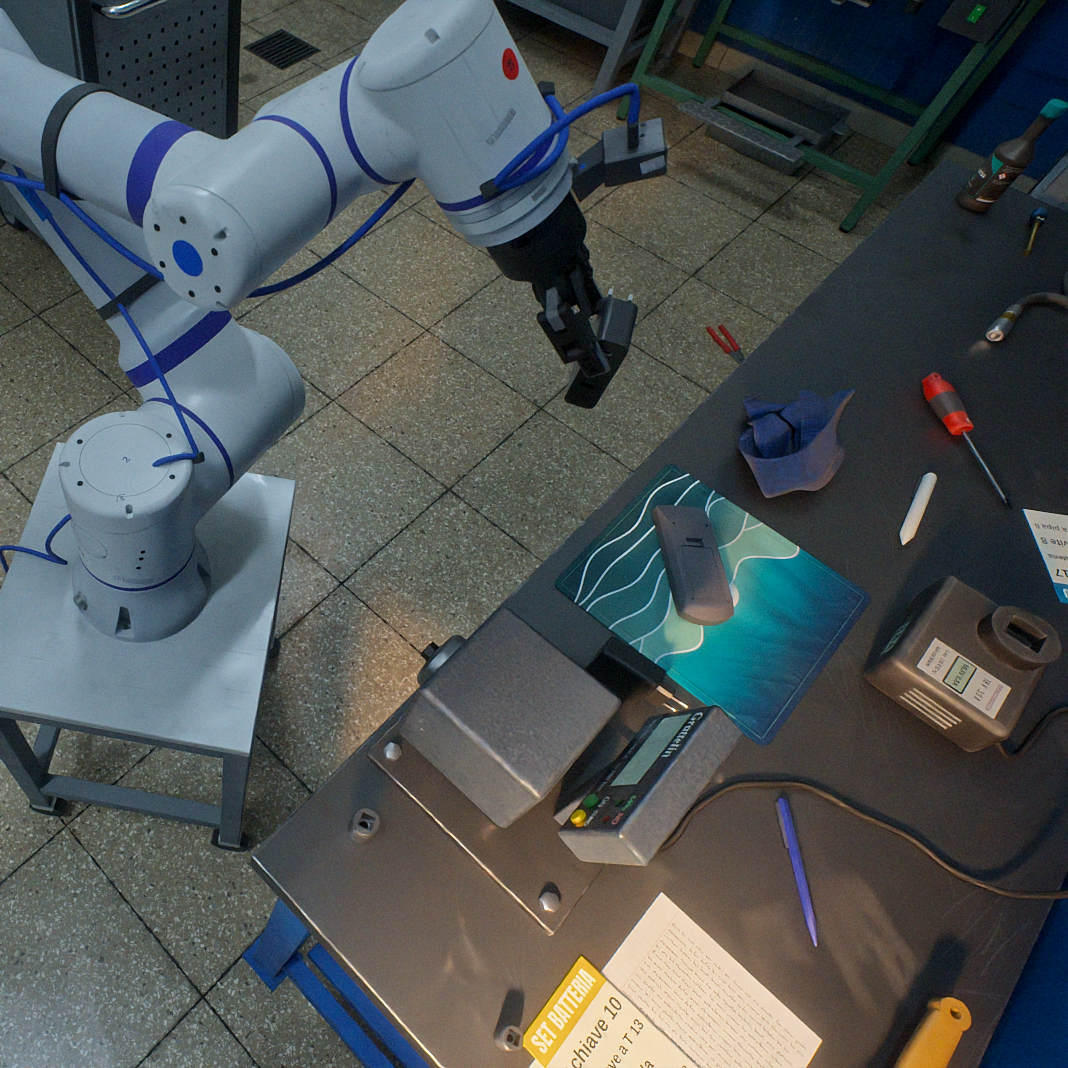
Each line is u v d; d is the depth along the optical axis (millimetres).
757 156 2846
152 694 1099
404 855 824
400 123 593
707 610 954
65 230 966
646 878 817
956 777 880
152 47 1772
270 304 2412
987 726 854
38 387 2216
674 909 802
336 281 2473
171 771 1666
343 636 1837
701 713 710
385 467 2097
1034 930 800
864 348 1229
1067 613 992
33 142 680
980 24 2112
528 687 785
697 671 937
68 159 666
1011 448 1130
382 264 2519
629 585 996
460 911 797
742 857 830
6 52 708
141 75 1798
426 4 570
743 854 832
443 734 796
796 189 2774
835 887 817
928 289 1305
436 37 547
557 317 669
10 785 1643
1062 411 1170
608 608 979
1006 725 849
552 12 3025
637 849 644
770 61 3051
